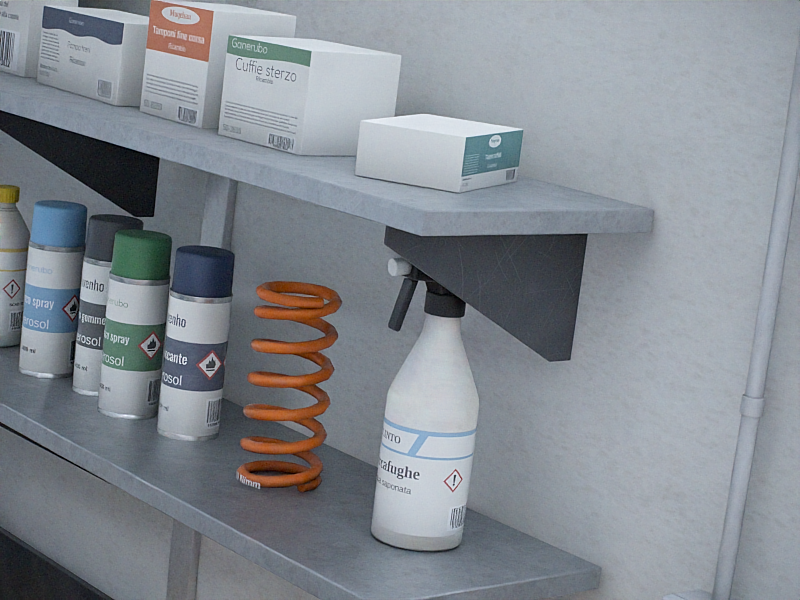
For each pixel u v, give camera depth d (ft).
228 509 6.106
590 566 5.947
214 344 6.781
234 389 7.514
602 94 5.969
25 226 7.843
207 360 6.780
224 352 6.836
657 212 5.811
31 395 7.179
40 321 7.408
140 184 7.738
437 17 6.542
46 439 6.777
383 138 5.657
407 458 5.857
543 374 6.207
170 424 6.826
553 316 5.947
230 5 6.800
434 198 5.433
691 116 5.694
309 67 5.979
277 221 7.267
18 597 8.711
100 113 6.573
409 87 6.665
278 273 7.272
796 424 5.430
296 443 6.316
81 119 6.528
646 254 5.851
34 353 7.435
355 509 6.259
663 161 5.785
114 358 6.974
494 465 6.396
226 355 6.873
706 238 5.666
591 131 6.010
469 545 6.023
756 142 5.510
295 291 6.443
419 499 5.867
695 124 5.684
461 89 6.462
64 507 8.544
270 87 6.124
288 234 7.217
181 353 6.771
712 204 5.644
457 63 6.473
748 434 5.433
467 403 5.859
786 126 5.291
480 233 5.336
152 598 8.018
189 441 6.820
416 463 5.850
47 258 7.360
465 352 5.917
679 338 5.759
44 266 7.368
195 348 6.760
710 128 5.640
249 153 5.953
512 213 5.393
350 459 6.829
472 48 6.414
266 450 6.310
